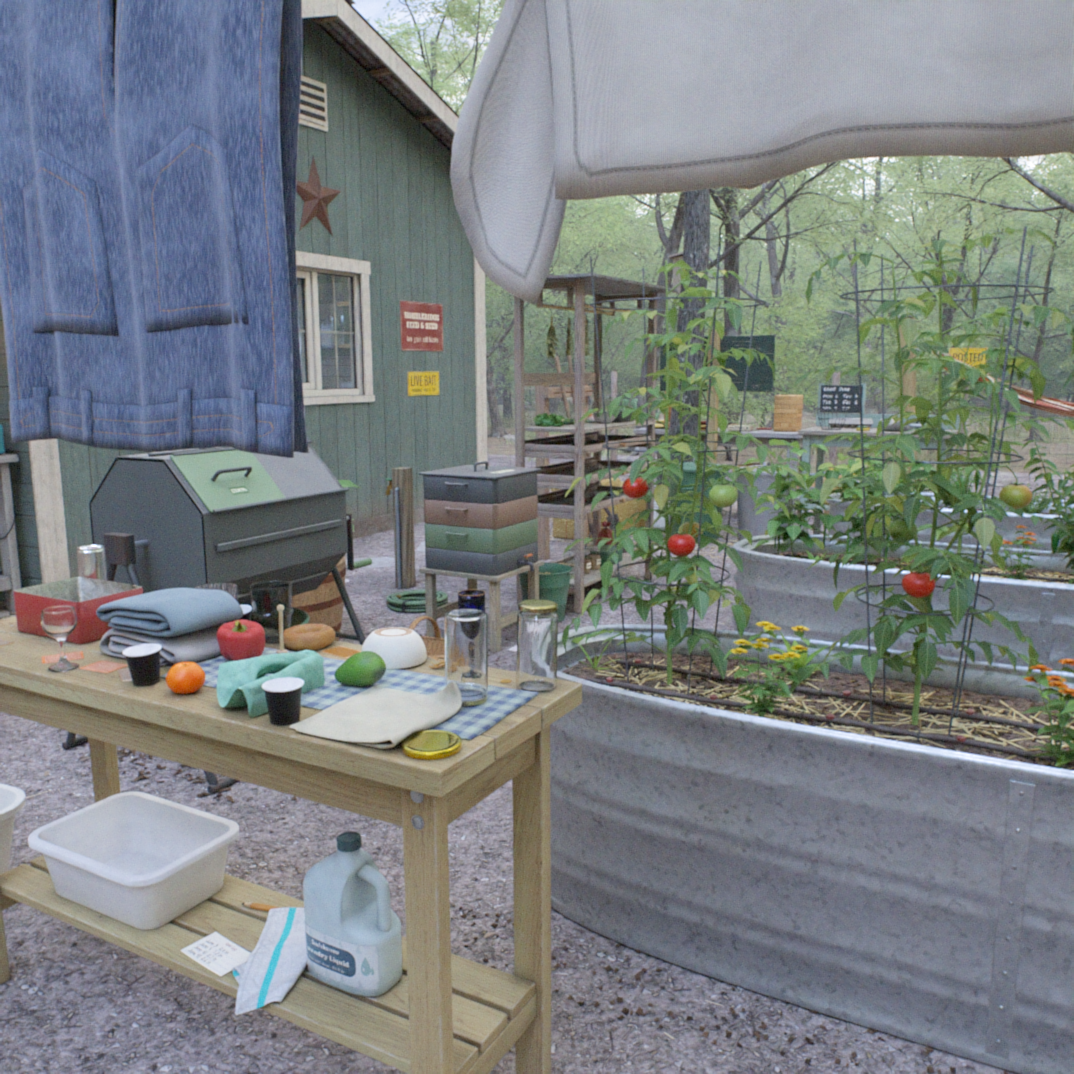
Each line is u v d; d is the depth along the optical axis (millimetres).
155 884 1811
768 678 1956
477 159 701
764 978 1967
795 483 3637
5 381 5100
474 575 4371
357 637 3699
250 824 2742
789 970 1936
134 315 859
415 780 1285
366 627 4850
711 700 2158
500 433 18619
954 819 1725
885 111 520
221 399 822
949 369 1712
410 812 1352
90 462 5385
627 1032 1870
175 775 3078
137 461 3045
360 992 1635
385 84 7367
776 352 17338
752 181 573
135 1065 1784
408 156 7645
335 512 3460
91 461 5390
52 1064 1786
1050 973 1690
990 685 2223
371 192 7291
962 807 1718
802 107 546
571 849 2221
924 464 3350
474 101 684
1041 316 1815
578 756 2165
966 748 1903
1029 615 3089
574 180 631
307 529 3322
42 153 861
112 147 841
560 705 1556
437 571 4470
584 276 4697
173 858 2075
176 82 787
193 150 789
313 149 6714
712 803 1968
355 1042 1535
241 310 771
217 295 805
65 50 846
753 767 1908
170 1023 1901
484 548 4338
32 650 1824
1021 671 2191
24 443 5100
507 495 4356
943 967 1778
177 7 779
